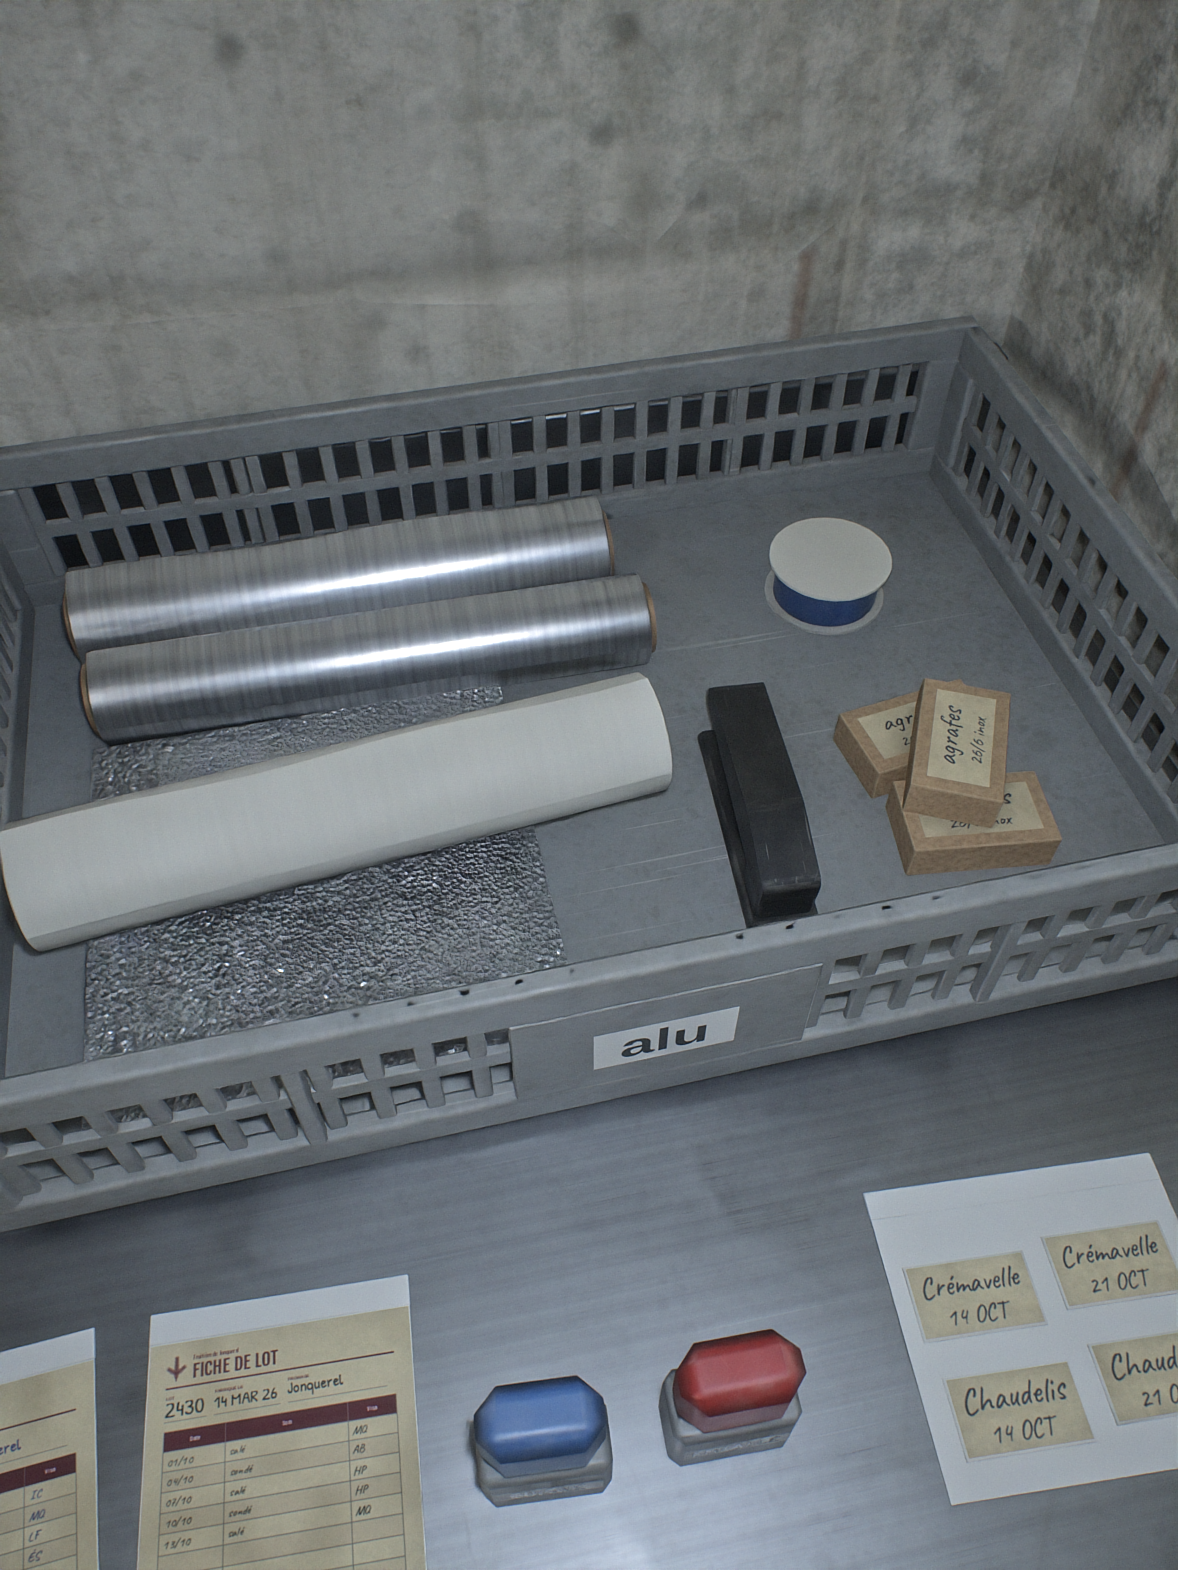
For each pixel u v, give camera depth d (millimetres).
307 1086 489
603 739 579
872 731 658
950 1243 526
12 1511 466
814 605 725
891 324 799
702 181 697
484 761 569
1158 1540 459
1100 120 679
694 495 801
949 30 662
